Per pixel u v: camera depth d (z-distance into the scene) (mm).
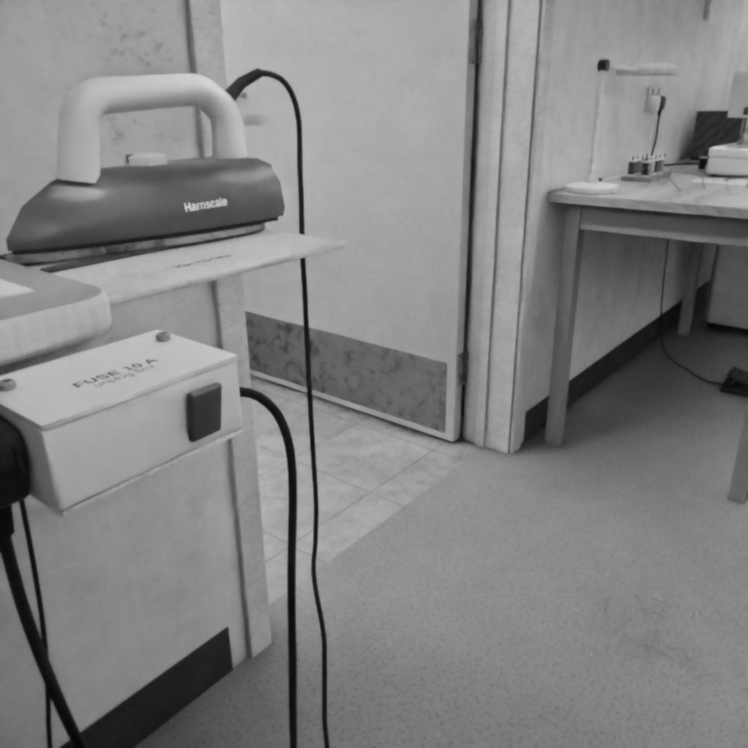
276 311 2454
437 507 1801
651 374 2632
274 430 2225
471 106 1786
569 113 1876
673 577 1532
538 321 2023
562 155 1900
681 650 1332
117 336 953
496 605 1454
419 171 1910
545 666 1298
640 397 2436
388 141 1945
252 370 2641
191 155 980
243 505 1207
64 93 824
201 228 657
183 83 649
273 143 2224
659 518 1744
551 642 1355
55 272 560
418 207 1947
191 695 1226
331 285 2248
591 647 1341
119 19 855
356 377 2298
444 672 1287
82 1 816
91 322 437
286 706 1219
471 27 1706
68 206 585
